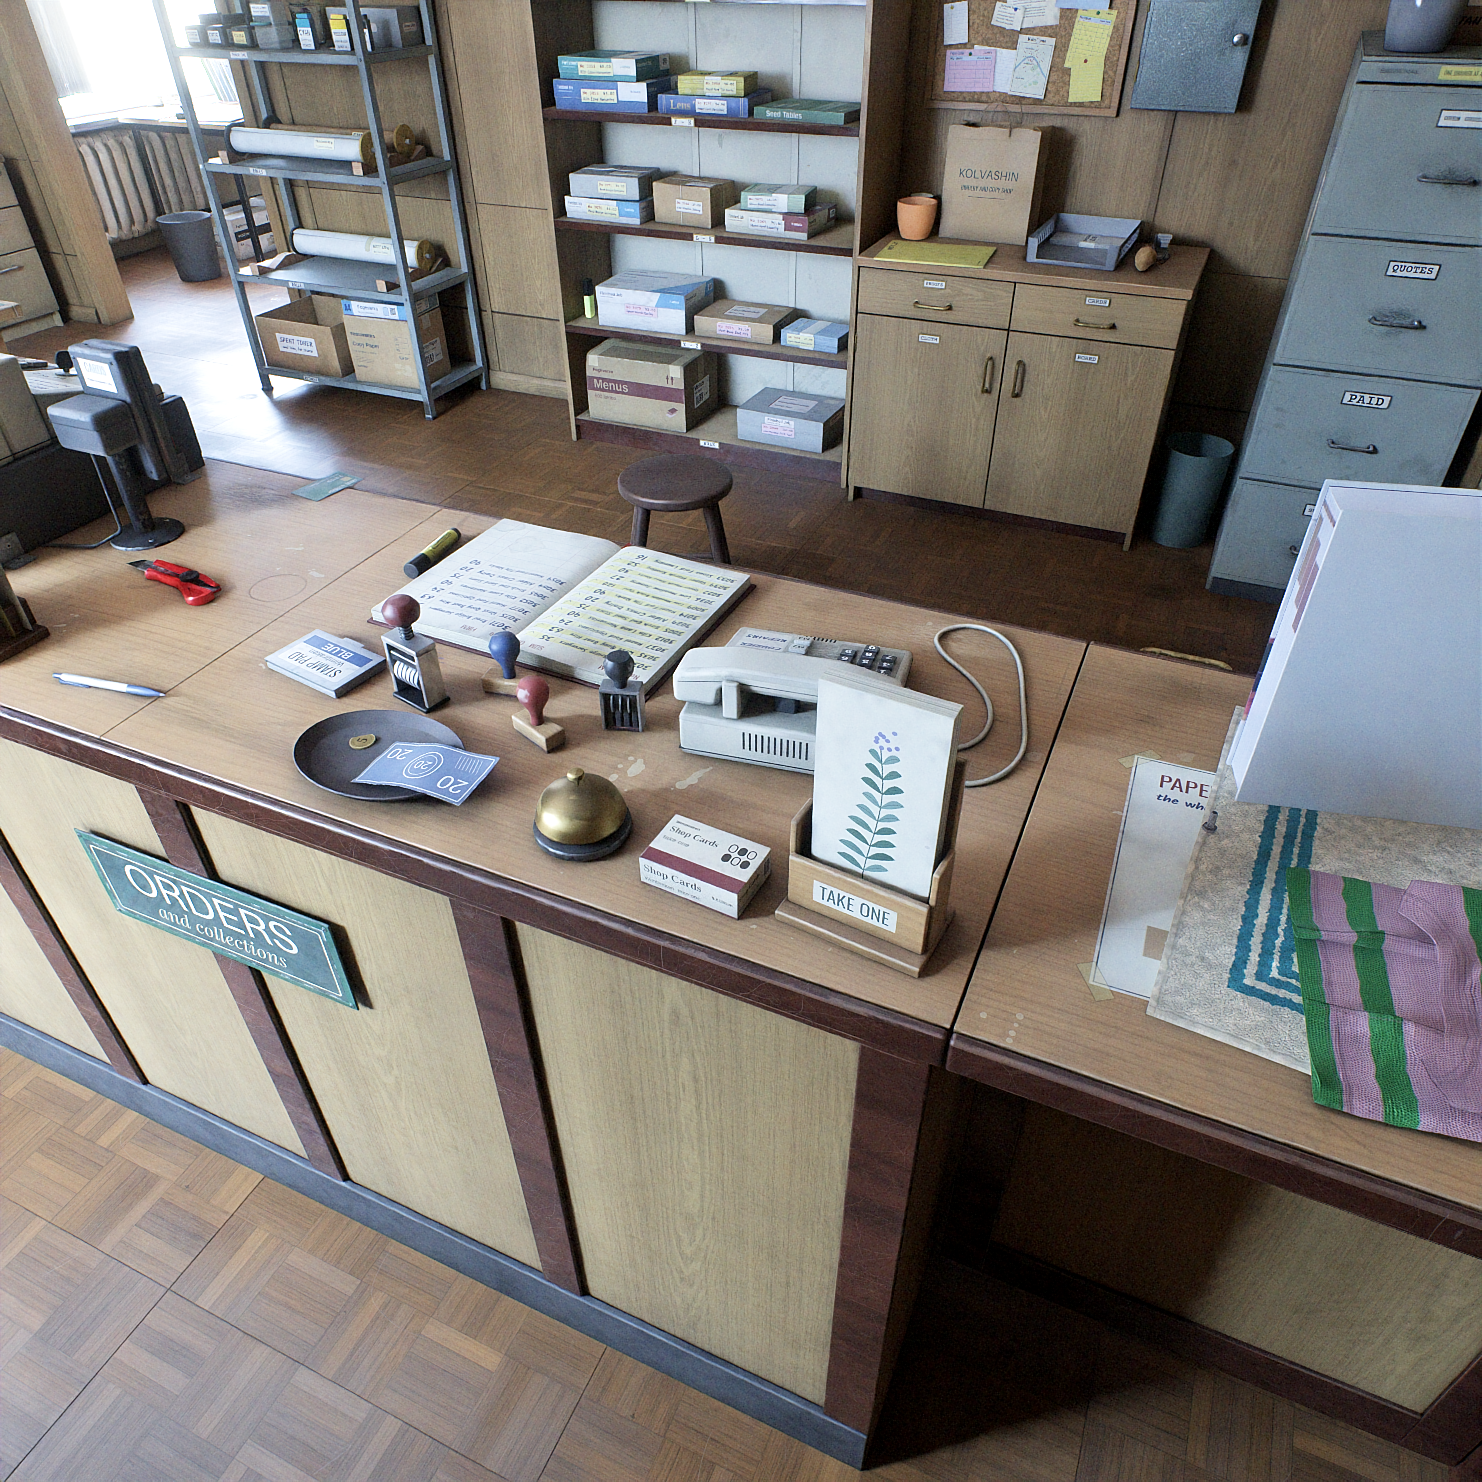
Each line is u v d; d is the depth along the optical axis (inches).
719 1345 53.36
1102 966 32.05
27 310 200.06
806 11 127.30
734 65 133.98
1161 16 111.92
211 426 165.62
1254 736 36.94
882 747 29.16
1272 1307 49.43
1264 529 115.95
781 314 143.20
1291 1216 45.40
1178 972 31.63
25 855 54.55
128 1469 54.29
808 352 138.51
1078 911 33.83
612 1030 40.42
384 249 163.62
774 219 131.06
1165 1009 30.58
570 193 142.83
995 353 122.89
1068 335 118.53
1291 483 112.18
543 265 161.92
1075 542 132.45
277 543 54.29
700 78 125.95
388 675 44.75
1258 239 122.32
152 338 200.70
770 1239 44.71
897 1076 34.09
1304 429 108.76
